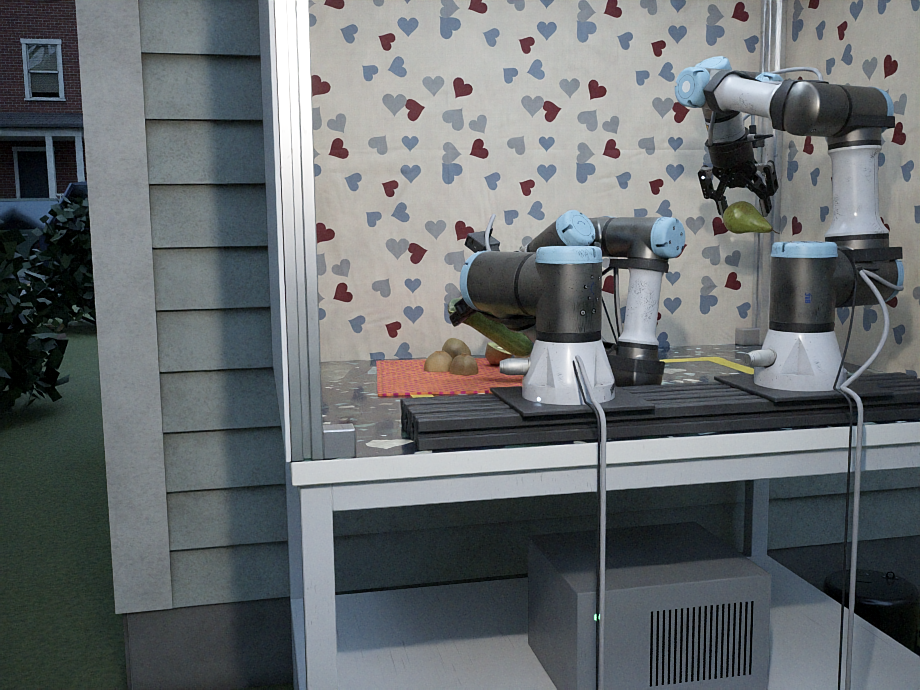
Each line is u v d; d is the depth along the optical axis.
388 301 1.991
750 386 1.397
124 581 1.991
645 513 2.255
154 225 1.919
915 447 1.383
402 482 1.230
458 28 1.946
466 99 1.968
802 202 2.019
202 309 1.971
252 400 2.010
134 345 1.933
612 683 1.503
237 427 2.003
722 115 1.677
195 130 1.919
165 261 1.939
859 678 1.621
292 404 1.178
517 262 1.345
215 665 2.069
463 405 1.320
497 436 1.251
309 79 1.130
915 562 2.435
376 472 1.211
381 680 1.634
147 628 2.026
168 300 1.941
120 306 1.917
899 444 1.377
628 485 1.297
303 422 1.192
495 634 1.806
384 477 1.214
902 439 1.365
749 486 2.190
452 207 1.992
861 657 1.696
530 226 2.032
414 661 1.702
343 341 1.982
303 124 1.136
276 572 2.070
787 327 1.374
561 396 1.282
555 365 1.289
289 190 1.143
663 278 2.111
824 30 1.917
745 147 1.708
